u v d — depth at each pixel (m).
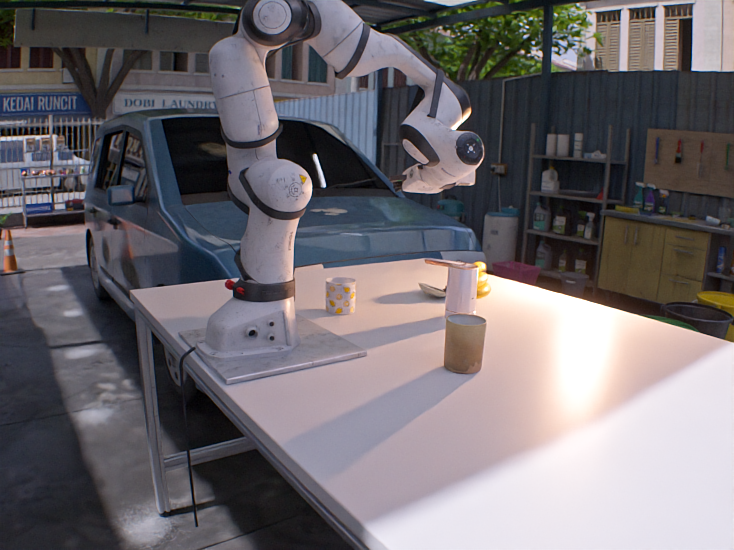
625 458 0.768
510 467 0.749
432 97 1.112
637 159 4.957
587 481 0.711
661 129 4.673
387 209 2.972
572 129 5.485
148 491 1.920
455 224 2.956
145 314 1.451
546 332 1.359
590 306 1.621
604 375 1.087
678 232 4.158
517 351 1.217
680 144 4.513
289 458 0.766
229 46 0.963
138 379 2.900
